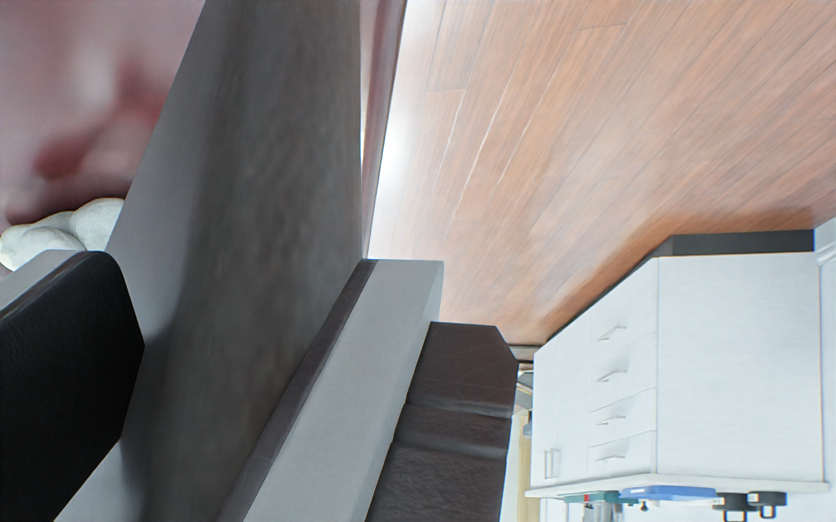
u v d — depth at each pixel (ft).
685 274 6.074
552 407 8.689
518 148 4.953
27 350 0.170
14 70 1.328
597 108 4.447
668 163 5.024
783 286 5.884
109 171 1.698
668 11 3.643
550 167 5.174
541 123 4.640
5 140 1.592
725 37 3.804
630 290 6.568
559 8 3.655
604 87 4.244
